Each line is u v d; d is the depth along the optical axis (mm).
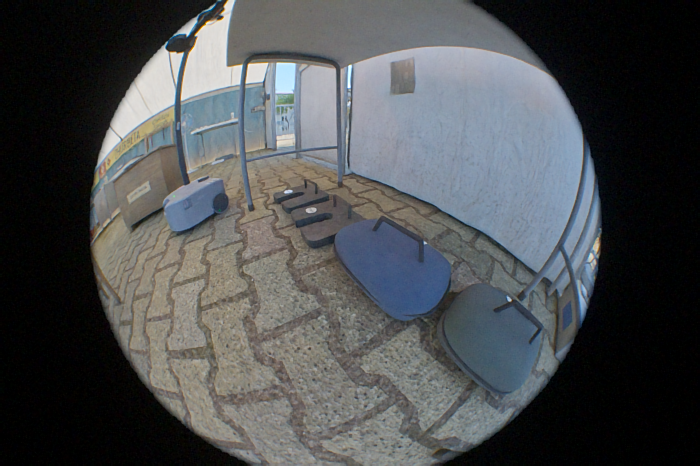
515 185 332
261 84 2236
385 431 84
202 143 2010
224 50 824
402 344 230
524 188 299
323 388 161
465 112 385
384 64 535
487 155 383
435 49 299
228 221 556
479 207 475
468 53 205
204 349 162
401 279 261
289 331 249
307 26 190
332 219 529
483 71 213
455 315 207
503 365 82
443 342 198
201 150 2196
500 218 415
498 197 404
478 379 102
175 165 717
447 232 540
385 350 223
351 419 112
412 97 522
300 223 532
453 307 227
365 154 907
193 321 202
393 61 481
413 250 314
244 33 132
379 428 91
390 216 625
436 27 118
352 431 89
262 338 227
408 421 95
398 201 750
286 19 133
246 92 2170
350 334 252
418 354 207
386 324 269
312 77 1020
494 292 205
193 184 541
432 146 577
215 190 548
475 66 224
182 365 99
